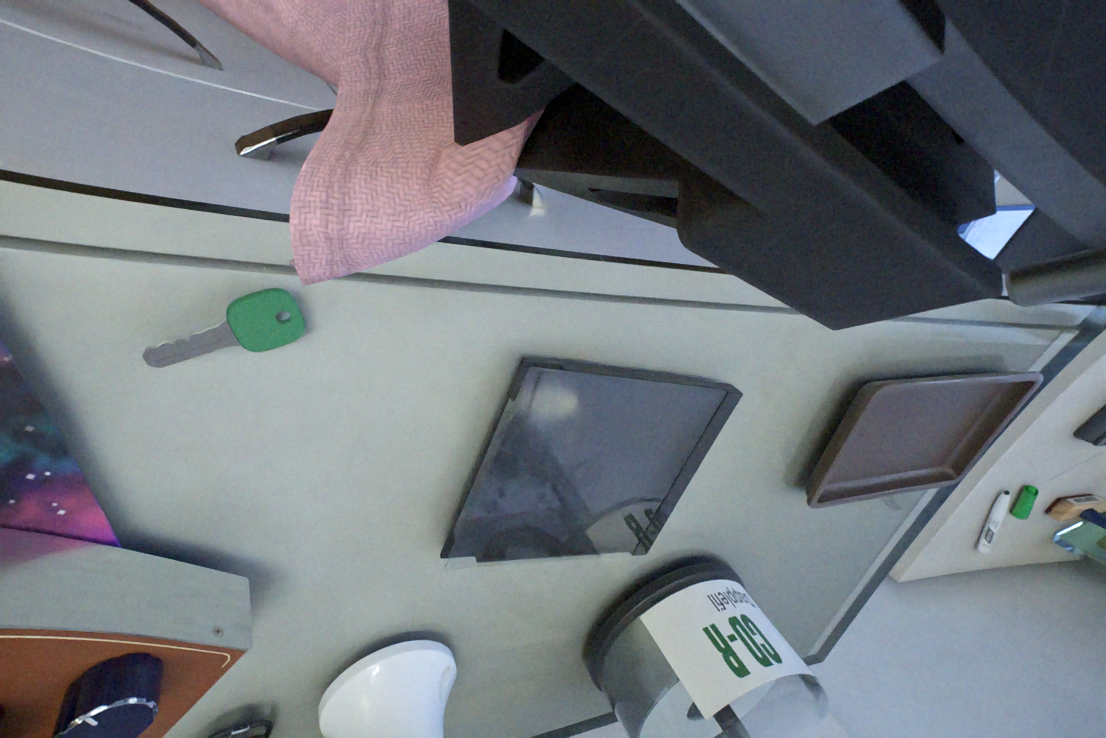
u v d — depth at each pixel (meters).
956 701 0.772
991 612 0.933
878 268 0.065
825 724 0.659
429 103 0.104
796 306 0.075
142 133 0.263
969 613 0.916
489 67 0.080
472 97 0.086
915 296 0.070
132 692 0.224
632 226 0.366
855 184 0.053
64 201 0.201
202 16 0.565
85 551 0.240
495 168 0.094
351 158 0.100
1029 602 0.981
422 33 0.112
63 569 0.230
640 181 0.072
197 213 0.216
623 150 0.075
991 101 0.055
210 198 0.225
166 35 0.446
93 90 0.291
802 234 0.060
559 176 0.088
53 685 0.228
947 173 0.067
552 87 0.082
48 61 0.305
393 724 0.346
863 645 0.798
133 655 0.233
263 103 0.368
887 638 0.822
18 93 0.257
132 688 0.225
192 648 0.245
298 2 0.125
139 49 0.386
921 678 0.783
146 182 0.221
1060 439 0.822
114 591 0.236
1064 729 0.797
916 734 0.714
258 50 0.513
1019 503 0.877
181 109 0.309
